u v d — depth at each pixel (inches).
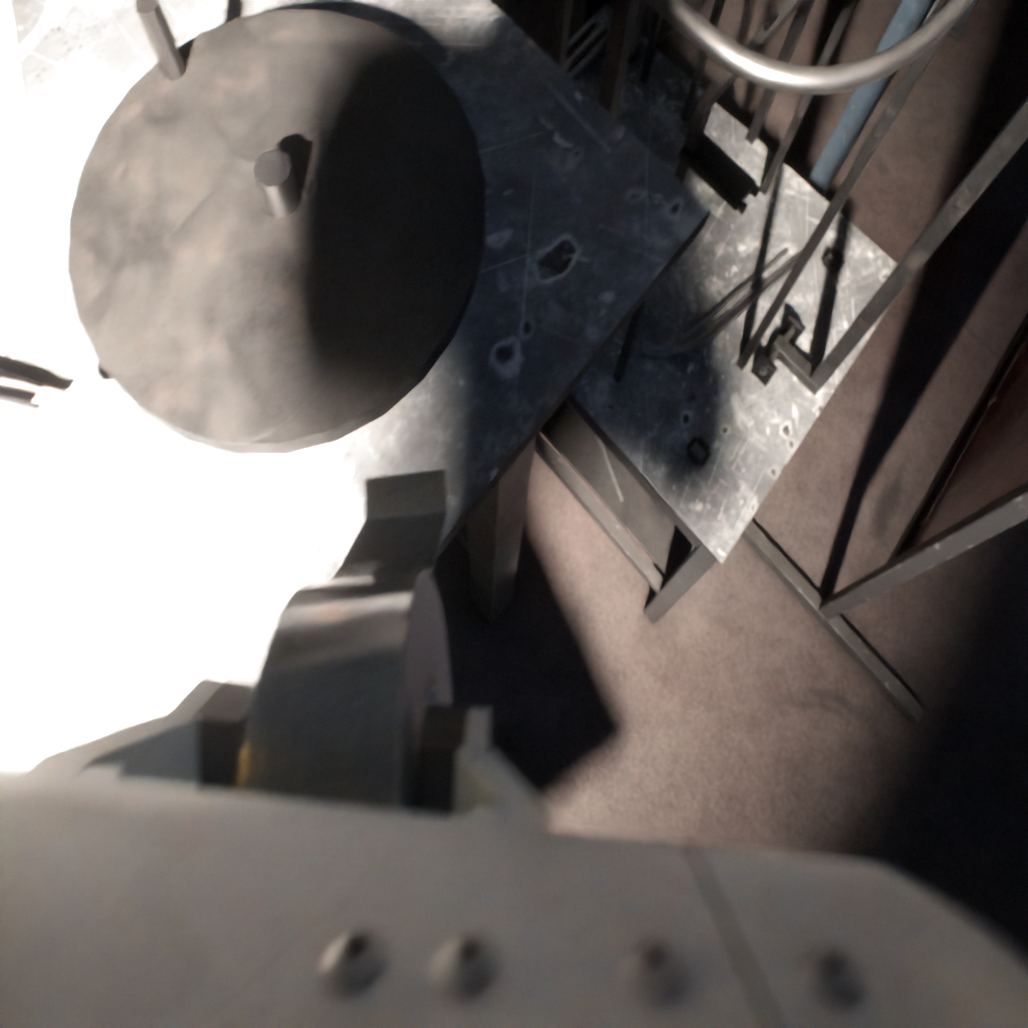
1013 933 41.44
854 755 44.42
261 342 12.35
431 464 13.48
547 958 2.55
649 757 43.89
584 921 2.74
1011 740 45.12
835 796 43.57
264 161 12.78
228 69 14.43
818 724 44.97
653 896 2.91
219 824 3.02
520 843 3.14
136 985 2.26
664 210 15.75
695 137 22.83
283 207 13.06
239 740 4.59
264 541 12.84
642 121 42.42
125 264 12.77
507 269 15.05
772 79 19.18
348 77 14.49
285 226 13.19
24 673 11.91
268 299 12.64
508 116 16.48
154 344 12.25
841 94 63.43
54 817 2.94
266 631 12.31
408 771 4.77
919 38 19.64
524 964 2.52
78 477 13.11
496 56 17.11
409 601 5.33
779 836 42.68
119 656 12.06
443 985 2.39
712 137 42.22
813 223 40.36
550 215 15.57
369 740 4.48
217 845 2.90
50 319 14.19
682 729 44.53
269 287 12.73
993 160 22.98
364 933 2.49
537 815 3.88
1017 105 63.86
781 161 38.82
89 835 2.87
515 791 4.10
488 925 2.67
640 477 35.94
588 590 47.27
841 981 2.54
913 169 60.82
